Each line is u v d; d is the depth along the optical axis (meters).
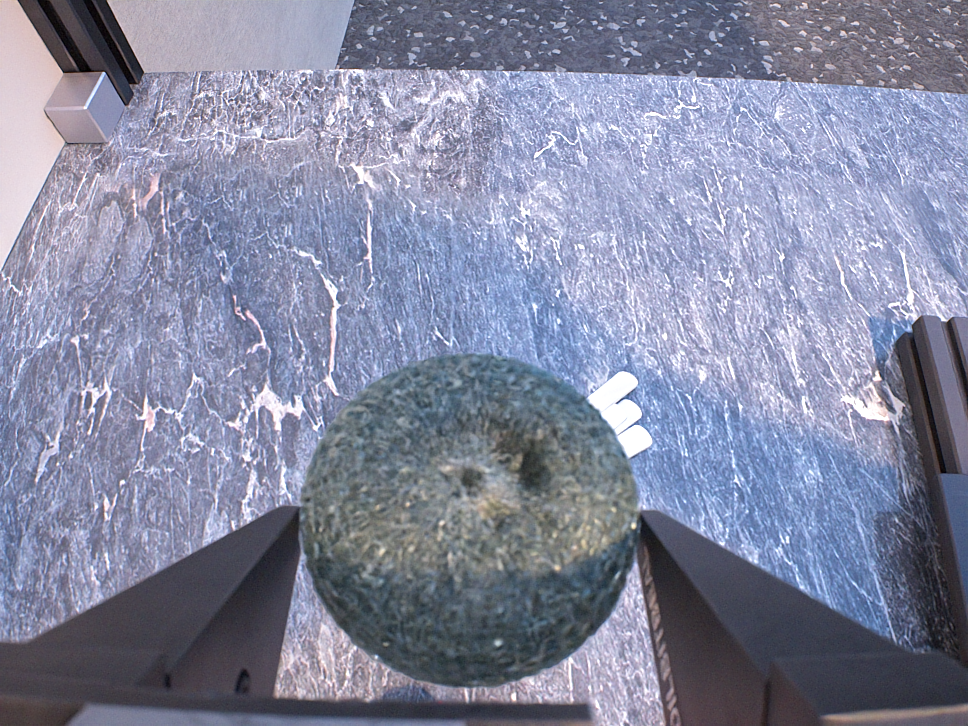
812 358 0.384
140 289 0.429
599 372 0.386
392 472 0.149
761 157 0.459
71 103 0.468
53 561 0.346
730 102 0.485
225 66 1.097
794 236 0.425
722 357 0.387
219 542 0.136
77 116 0.473
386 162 0.471
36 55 0.459
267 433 0.377
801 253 0.419
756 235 0.427
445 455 0.152
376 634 0.140
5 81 0.432
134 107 0.514
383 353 0.398
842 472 0.351
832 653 0.094
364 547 0.140
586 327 0.400
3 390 0.398
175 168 0.479
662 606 0.138
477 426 0.156
